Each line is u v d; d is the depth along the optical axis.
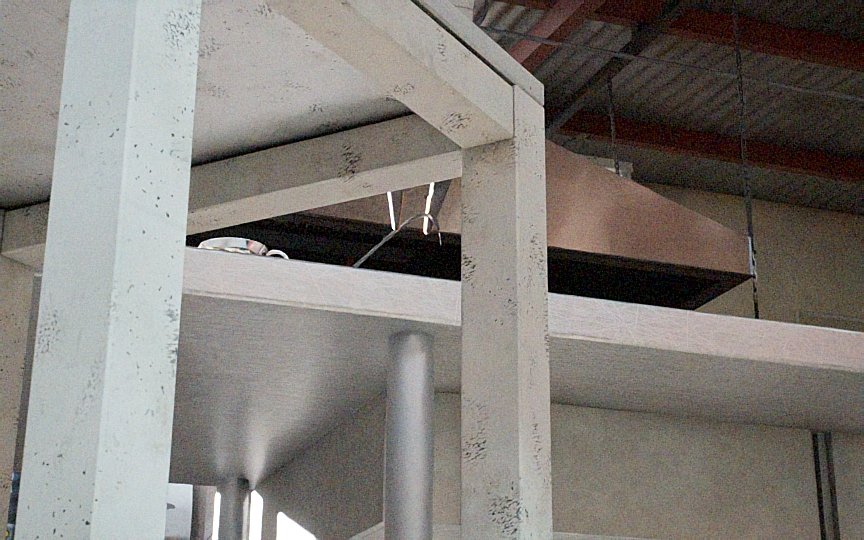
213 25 0.815
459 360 1.336
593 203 4.181
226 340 1.281
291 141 0.958
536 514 0.805
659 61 5.270
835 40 5.505
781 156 6.527
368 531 1.434
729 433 1.538
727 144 6.443
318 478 1.606
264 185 0.954
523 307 0.835
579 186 4.183
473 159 0.877
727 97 6.077
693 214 4.290
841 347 1.365
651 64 5.825
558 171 4.174
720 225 4.311
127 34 0.577
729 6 5.338
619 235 4.177
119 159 0.558
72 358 0.539
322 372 1.376
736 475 1.525
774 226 7.190
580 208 4.160
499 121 0.853
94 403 0.527
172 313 0.565
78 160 0.569
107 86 0.574
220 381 1.407
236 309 1.200
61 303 0.550
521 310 0.832
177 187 0.580
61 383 0.537
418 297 1.229
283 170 0.950
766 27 5.408
